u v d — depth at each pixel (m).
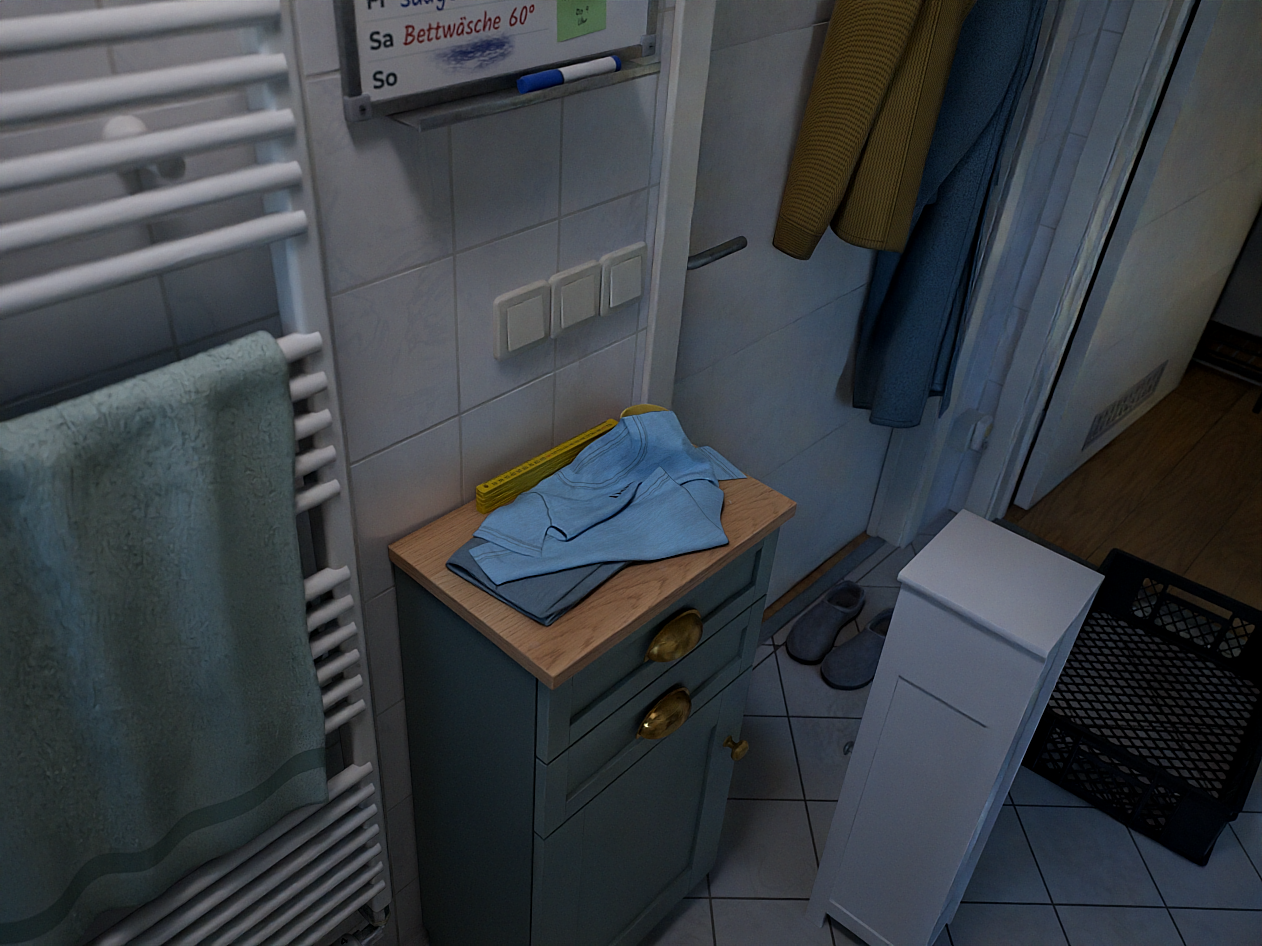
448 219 1.072
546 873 1.307
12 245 0.693
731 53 1.432
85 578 0.815
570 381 1.345
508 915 1.424
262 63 0.763
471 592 1.163
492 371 1.226
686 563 1.226
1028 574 1.375
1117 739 2.198
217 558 0.899
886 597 2.510
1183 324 3.068
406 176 1.010
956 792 1.476
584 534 1.226
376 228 1.011
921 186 1.821
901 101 1.556
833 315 2.014
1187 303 2.986
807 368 2.035
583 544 1.211
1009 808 2.046
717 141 1.497
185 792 1.031
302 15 0.862
